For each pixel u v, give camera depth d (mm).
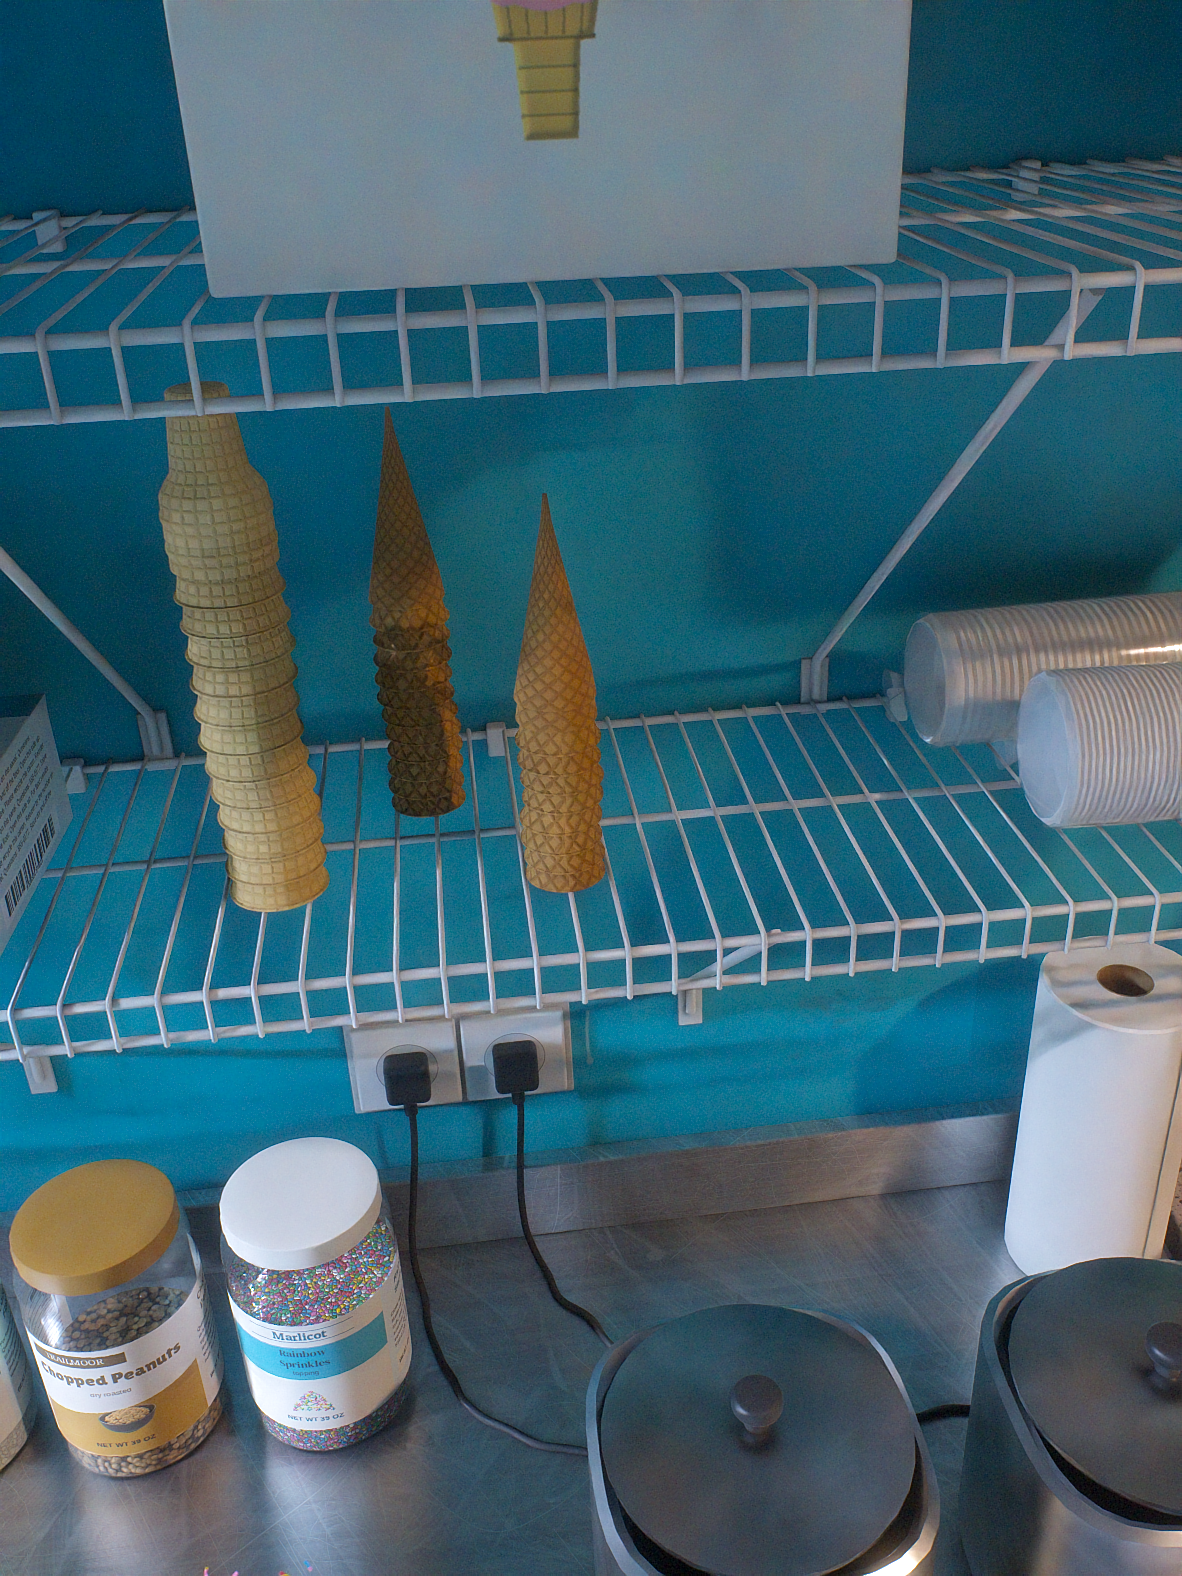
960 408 966
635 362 924
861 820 1112
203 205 522
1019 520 1010
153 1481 1046
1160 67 879
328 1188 1018
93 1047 766
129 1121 1163
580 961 776
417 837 897
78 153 828
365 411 918
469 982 1139
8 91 809
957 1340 1131
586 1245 1232
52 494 918
